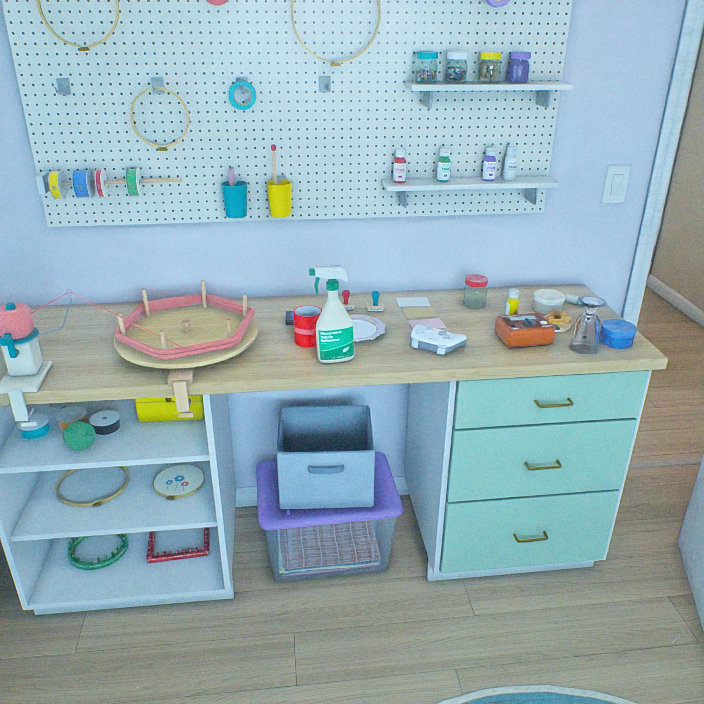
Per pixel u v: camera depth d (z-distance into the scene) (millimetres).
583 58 1964
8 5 1710
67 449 1873
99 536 2262
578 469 1985
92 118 1857
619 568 2292
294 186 2011
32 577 2049
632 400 1891
